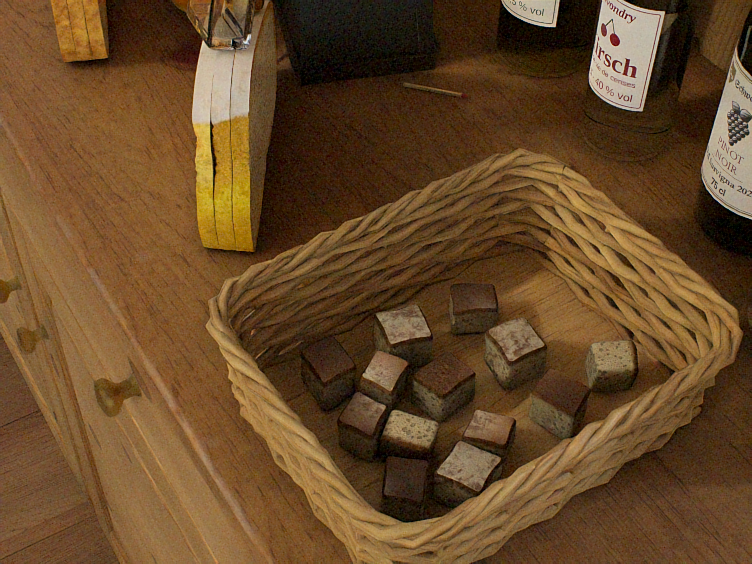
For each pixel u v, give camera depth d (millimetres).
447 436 656
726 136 722
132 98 868
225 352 608
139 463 981
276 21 937
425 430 630
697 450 661
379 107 864
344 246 669
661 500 638
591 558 613
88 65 895
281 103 866
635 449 637
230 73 702
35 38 918
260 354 680
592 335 707
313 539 619
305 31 853
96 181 806
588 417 666
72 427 1333
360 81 885
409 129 848
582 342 703
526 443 653
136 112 857
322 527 624
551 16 846
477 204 715
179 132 842
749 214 739
